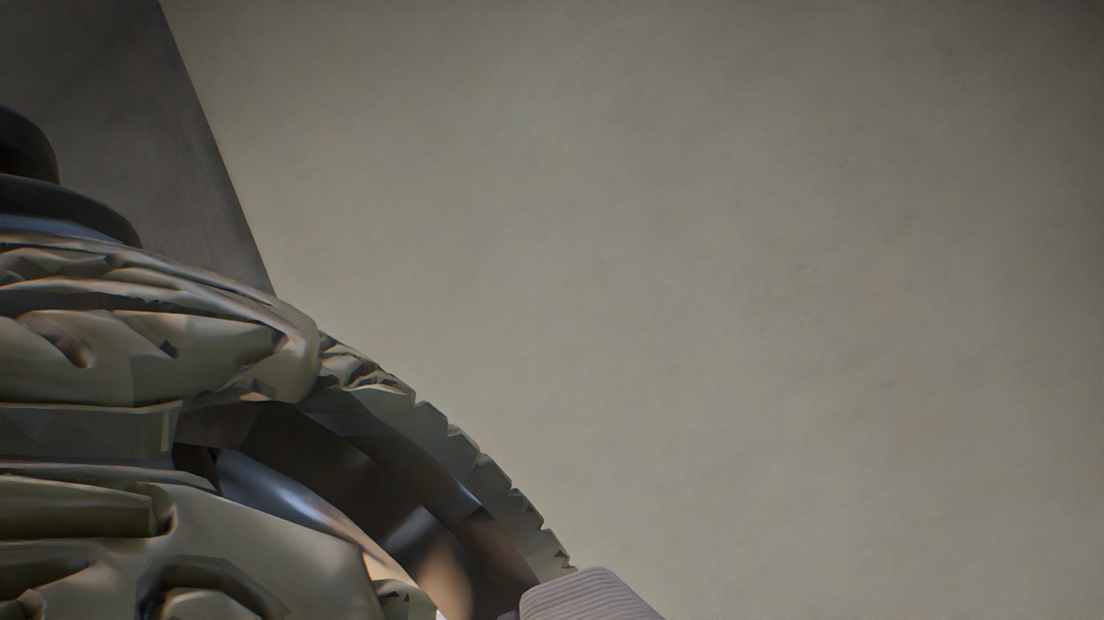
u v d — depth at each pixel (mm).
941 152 1847
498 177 1711
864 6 1803
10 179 128
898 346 1857
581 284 1747
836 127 1809
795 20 1783
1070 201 1898
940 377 1875
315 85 1650
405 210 1687
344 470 133
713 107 1767
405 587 111
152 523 105
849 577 1870
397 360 1701
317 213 1663
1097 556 1957
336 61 1653
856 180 1822
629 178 1750
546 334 1742
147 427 111
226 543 105
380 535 134
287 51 1639
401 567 135
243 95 1631
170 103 1323
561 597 105
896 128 1828
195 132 1339
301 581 106
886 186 1832
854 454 1856
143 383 112
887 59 1817
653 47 1742
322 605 106
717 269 1788
